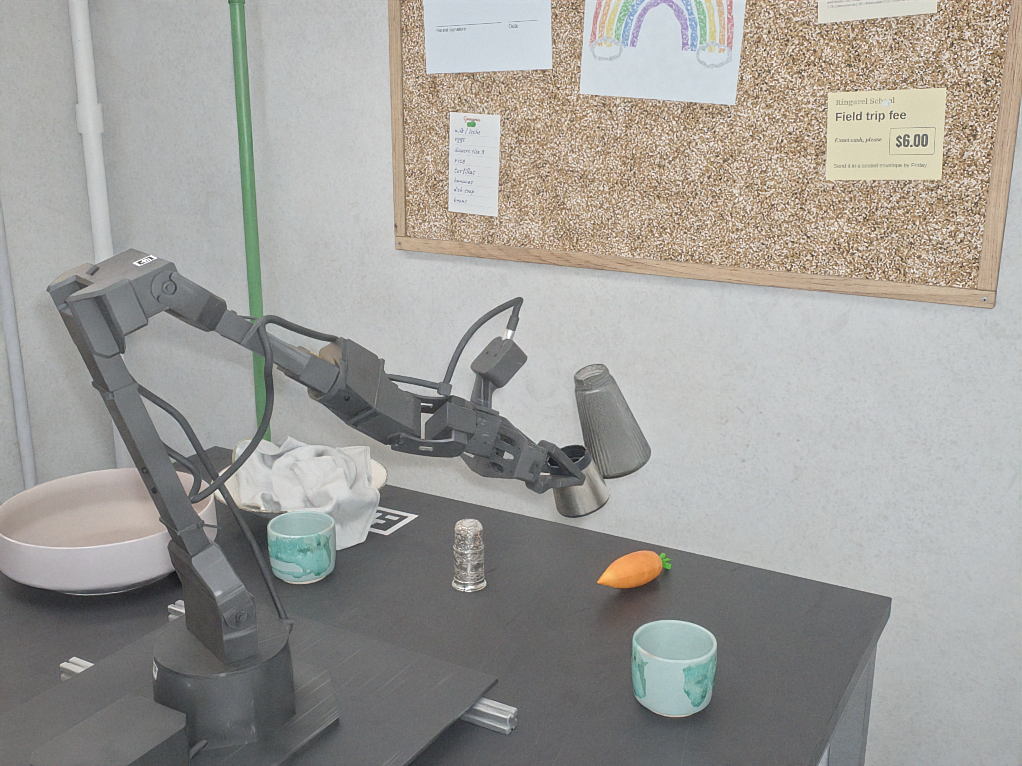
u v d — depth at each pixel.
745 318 1.513
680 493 1.631
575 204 1.589
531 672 1.175
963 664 1.477
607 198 1.561
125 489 1.545
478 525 1.346
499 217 1.659
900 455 1.451
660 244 1.537
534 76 1.573
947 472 1.425
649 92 1.491
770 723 1.084
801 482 1.530
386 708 1.062
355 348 1.056
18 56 1.908
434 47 1.643
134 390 0.899
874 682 1.548
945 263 1.353
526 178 1.619
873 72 1.341
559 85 1.556
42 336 2.031
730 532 1.605
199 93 1.919
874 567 1.507
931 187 1.340
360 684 1.103
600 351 1.641
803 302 1.467
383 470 1.594
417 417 1.095
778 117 1.412
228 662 0.984
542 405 1.716
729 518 1.600
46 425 2.066
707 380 1.565
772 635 1.253
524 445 1.082
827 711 1.105
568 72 1.545
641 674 1.087
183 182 1.990
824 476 1.511
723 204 1.477
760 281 1.472
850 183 1.387
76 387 2.113
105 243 2.015
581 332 1.649
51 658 1.202
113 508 1.541
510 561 1.440
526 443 1.083
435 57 1.647
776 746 1.047
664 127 1.493
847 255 1.411
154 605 1.321
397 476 1.903
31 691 1.138
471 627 1.270
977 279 1.339
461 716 1.087
